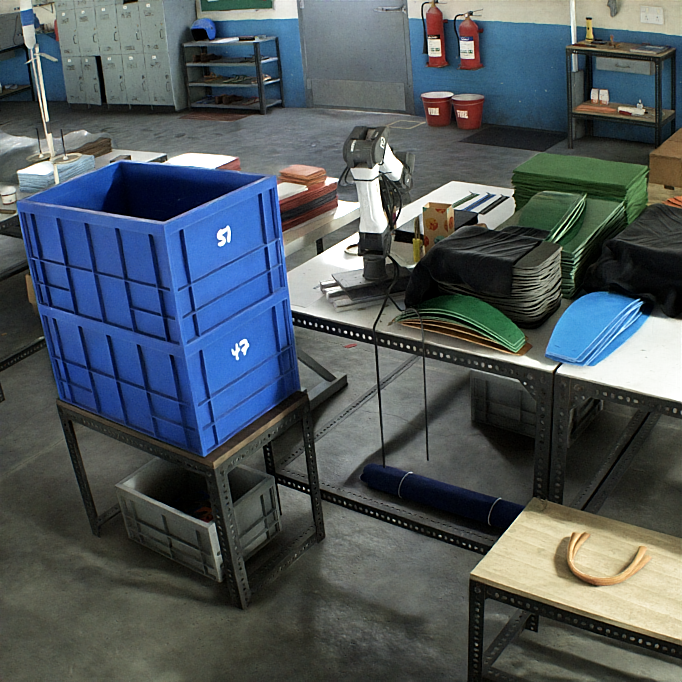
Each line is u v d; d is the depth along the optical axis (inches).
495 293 89.09
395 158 98.75
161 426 92.97
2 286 195.42
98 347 94.05
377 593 99.38
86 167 156.14
